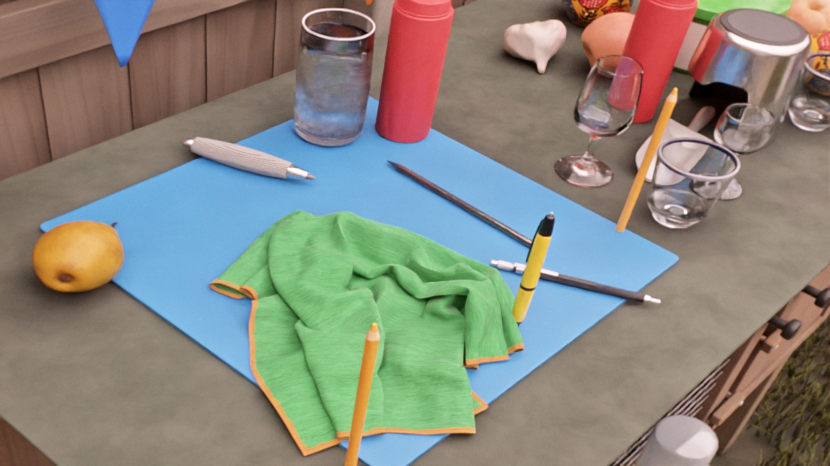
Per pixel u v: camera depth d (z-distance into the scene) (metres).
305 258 0.826
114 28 0.903
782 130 1.127
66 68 1.028
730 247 0.948
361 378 0.613
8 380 0.728
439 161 0.999
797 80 1.048
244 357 0.766
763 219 0.989
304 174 0.933
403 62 0.948
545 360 0.801
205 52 1.162
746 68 1.015
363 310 0.791
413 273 0.830
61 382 0.732
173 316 0.792
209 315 0.797
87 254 0.766
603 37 1.125
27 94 1.014
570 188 0.994
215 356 0.768
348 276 0.820
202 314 0.797
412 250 0.854
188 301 0.807
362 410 0.635
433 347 0.778
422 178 0.961
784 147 1.099
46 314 0.783
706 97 1.166
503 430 0.743
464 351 0.795
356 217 0.855
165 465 0.686
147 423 0.712
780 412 1.960
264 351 0.772
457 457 0.719
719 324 0.861
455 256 0.863
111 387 0.734
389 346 0.778
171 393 0.735
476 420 0.748
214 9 1.097
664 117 0.846
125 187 0.917
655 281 0.897
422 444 0.720
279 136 1.002
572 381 0.790
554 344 0.815
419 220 0.922
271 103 1.053
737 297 0.892
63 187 0.907
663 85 1.075
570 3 1.243
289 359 0.757
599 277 0.887
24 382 0.728
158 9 1.040
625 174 1.024
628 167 1.034
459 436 0.734
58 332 0.770
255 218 0.898
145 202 0.898
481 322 0.781
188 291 0.816
